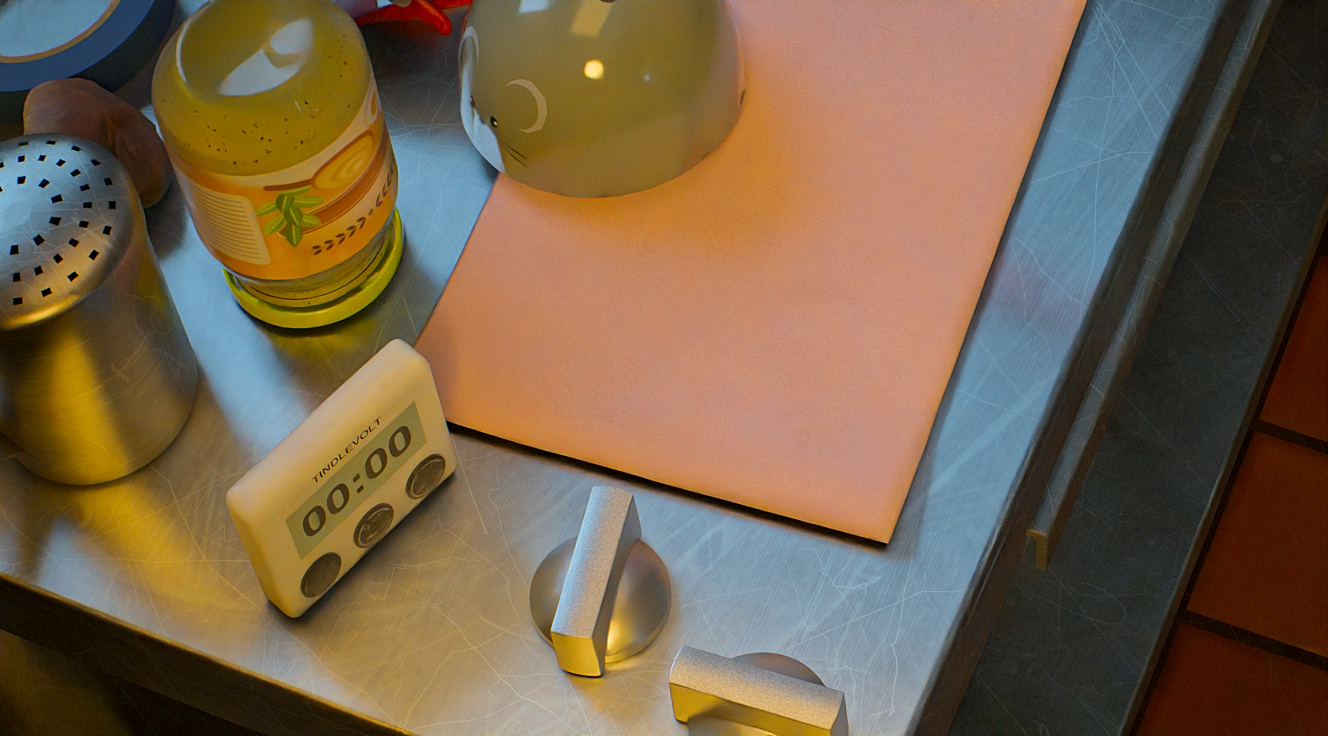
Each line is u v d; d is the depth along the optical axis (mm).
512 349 902
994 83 954
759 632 860
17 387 835
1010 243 927
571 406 889
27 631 902
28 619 891
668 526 878
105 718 1552
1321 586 1888
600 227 927
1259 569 1894
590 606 838
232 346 911
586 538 848
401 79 962
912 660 856
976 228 926
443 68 964
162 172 926
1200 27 969
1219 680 1856
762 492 875
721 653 857
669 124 908
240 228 857
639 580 858
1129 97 955
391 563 872
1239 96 1046
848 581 868
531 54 894
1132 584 1605
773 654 851
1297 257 1709
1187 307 1693
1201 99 989
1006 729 1564
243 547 876
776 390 896
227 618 864
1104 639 1589
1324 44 1787
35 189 820
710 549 874
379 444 837
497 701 850
